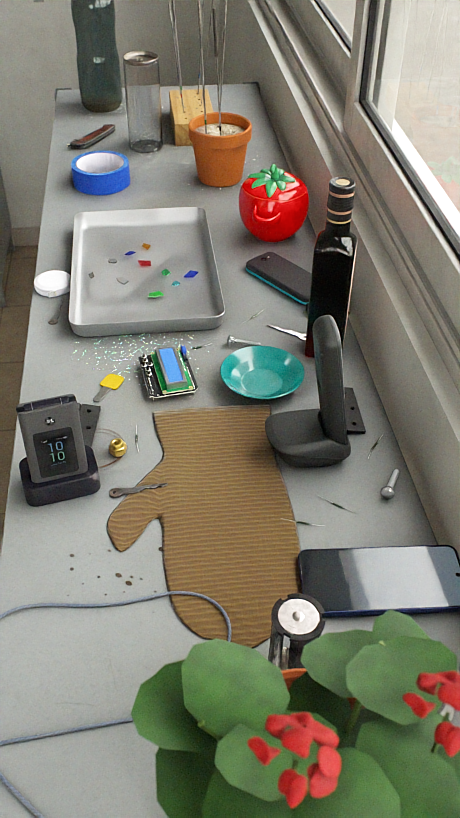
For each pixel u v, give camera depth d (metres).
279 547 0.771
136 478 0.843
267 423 0.855
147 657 0.685
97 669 0.676
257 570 0.750
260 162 1.424
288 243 1.211
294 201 1.157
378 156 1.057
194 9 2.446
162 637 0.700
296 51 1.500
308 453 0.830
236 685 0.449
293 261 1.172
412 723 0.466
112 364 0.987
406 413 0.910
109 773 0.611
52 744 0.627
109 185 1.316
